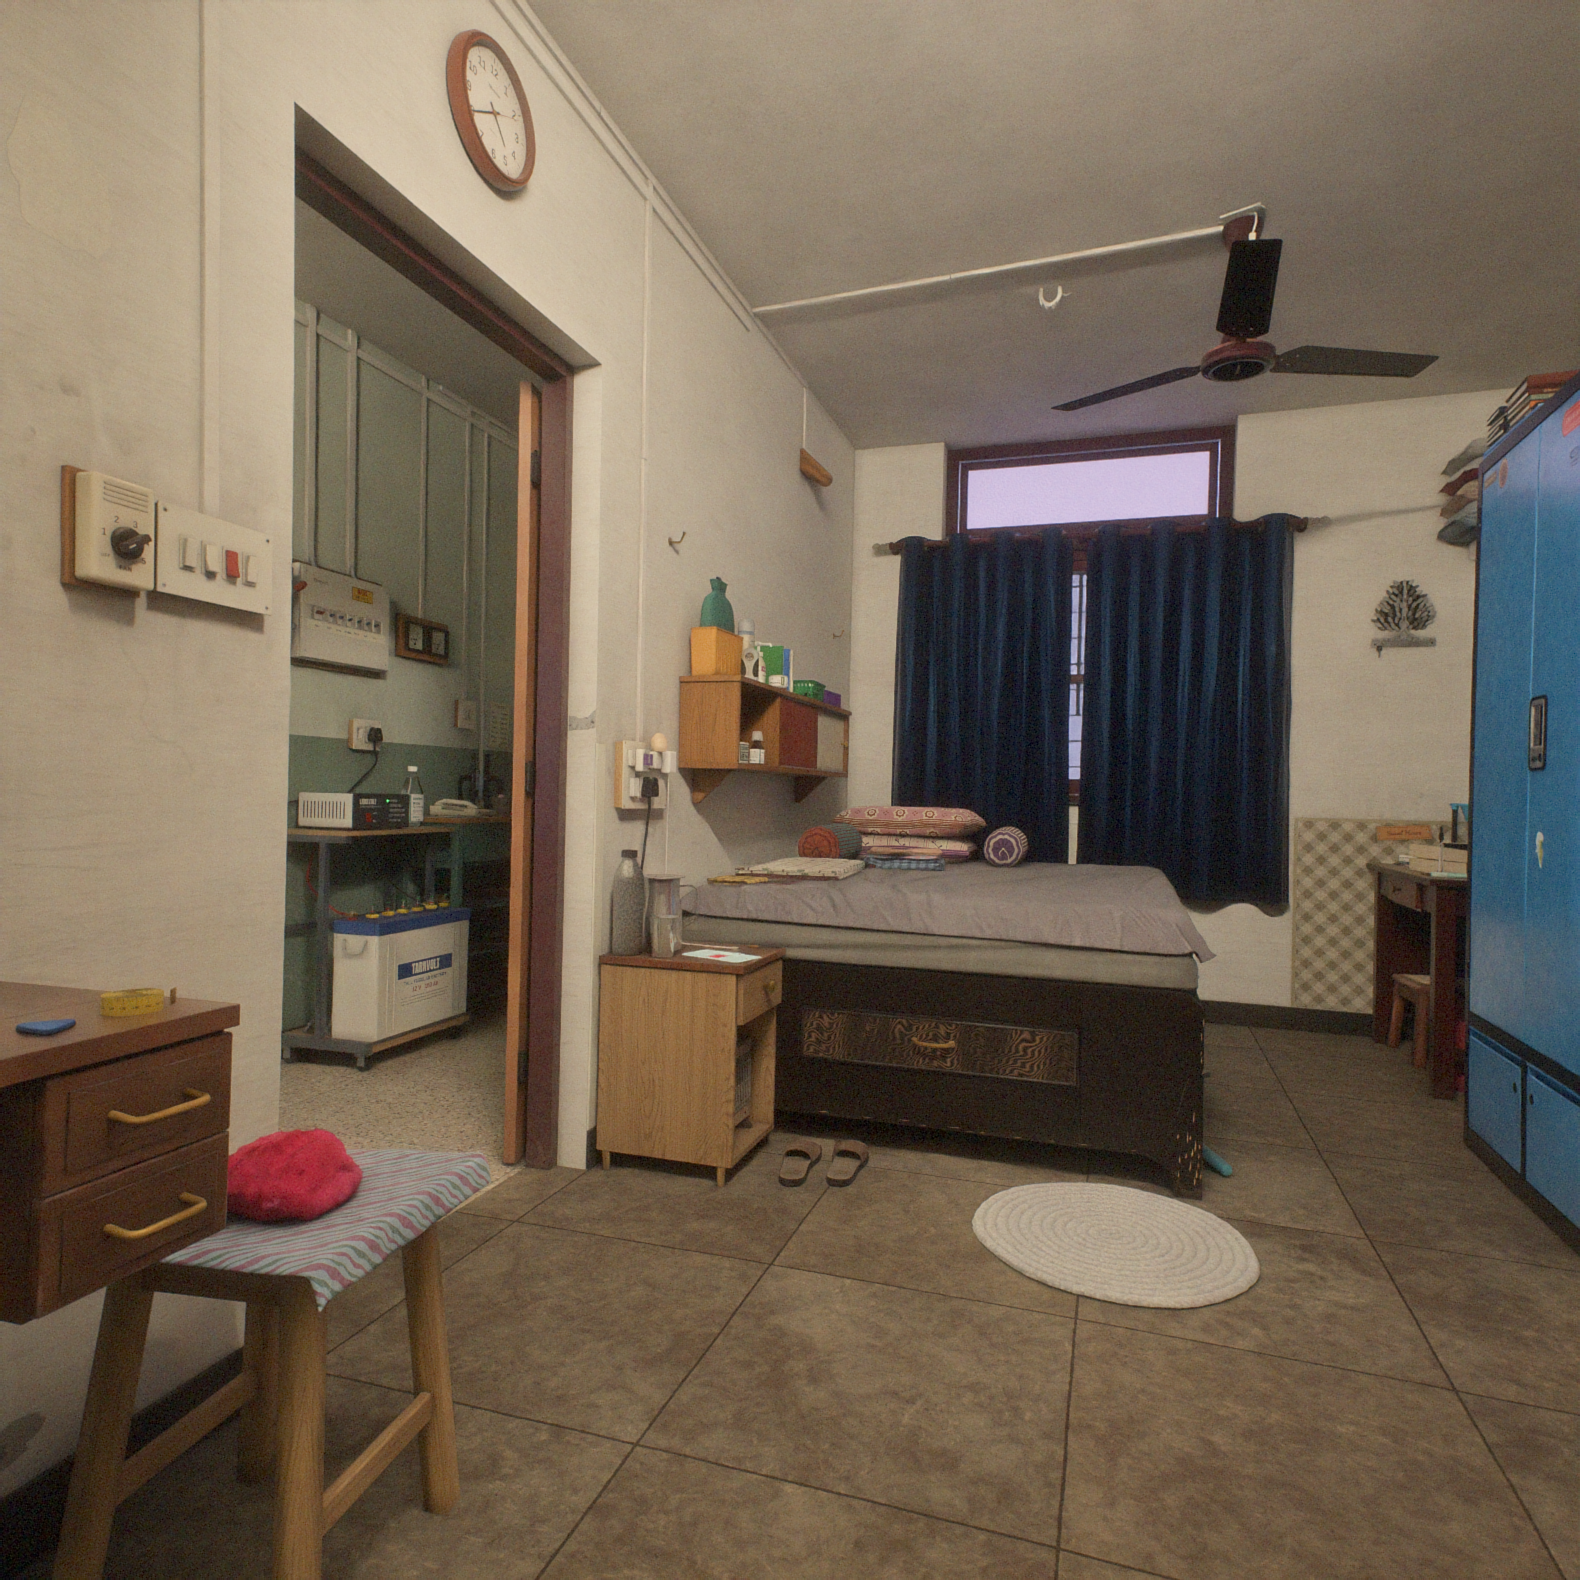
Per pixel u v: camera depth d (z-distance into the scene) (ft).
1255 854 14.554
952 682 15.587
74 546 4.322
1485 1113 9.297
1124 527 15.048
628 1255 7.048
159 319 4.724
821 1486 4.779
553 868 8.569
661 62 7.966
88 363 4.414
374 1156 4.668
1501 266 10.771
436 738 14.433
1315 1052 13.297
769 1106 9.211
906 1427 5.228
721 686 10.038
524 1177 8.410
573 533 8.676
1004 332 12.331
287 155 5.416
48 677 4.268
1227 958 14.839
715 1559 4.327
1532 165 9.119
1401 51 7.772
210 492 4.941
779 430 12.968
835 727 13.592
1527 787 8.469
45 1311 2.778
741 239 10.405
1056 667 15.164
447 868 14.730
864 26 7.557
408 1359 5.758
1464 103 8.332
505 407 15.112
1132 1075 8.413
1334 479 14.462
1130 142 8.804
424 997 12.145
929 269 10.909
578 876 8.644
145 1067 3.025
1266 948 14.684
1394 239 10.265
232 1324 5.231
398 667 13.658
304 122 5.628
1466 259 10.634
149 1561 4.306
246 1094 5.261
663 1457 4.959
